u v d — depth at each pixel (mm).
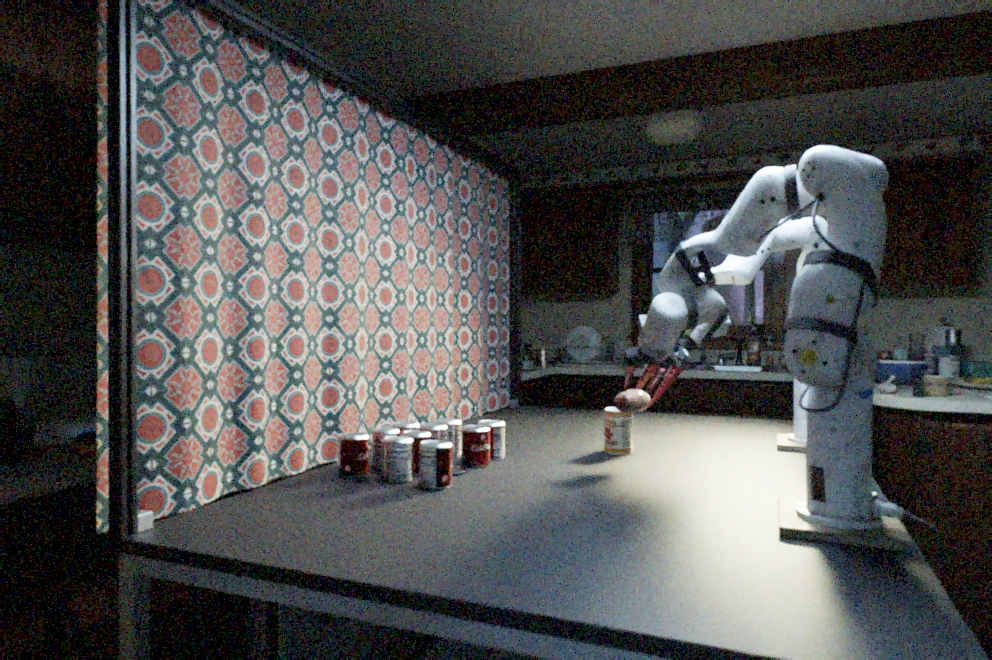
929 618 759
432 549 989
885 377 2743
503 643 797
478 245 2375
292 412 1474
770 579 874
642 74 2445
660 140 2936
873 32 2155
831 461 1055
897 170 3474
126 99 1050
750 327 4089
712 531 1074
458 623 820
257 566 931
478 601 805
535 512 1181
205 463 1239
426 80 2636
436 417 2103
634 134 3395
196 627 1496
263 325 1384
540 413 2454
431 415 2054
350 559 947
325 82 1586
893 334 3751
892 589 841
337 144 1619
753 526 1100
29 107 1445
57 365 1547
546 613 772
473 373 2337
